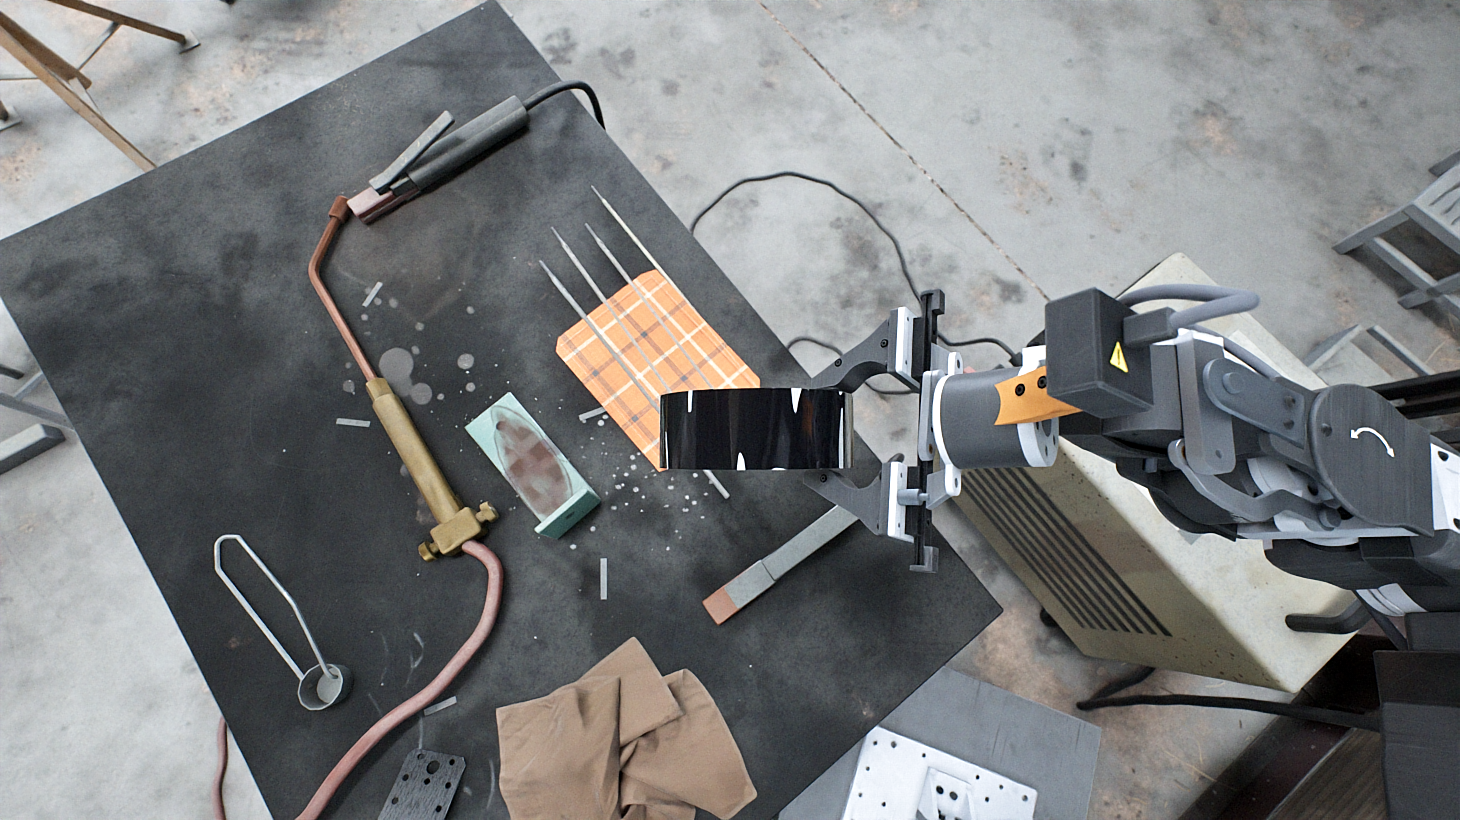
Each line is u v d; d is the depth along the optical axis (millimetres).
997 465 351
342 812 582
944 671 948
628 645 625
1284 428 279
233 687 610
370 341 713
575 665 621
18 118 1736
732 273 1655
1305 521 297
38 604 1397
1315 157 1791
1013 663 1397
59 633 1381
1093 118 1818
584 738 573
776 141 1775
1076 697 1379
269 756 594
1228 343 359
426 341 714
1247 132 1812
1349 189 1762
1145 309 955
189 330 712
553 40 1861
